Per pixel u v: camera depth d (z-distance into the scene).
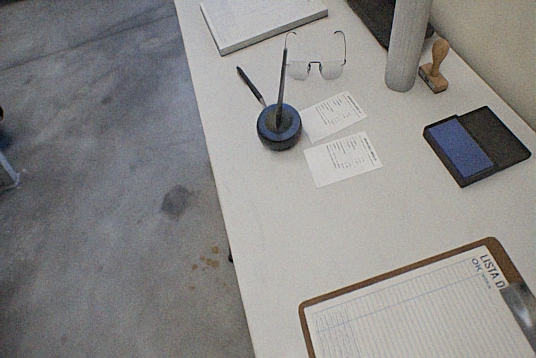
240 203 0.583
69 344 1.281
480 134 0.614
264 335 0.462
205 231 1.498
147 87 2.093
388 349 0.434
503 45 0.640
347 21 0.854
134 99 2.040
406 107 0.672
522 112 0.633
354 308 0.466
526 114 0.626
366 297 0.473
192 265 1.414
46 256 1.501
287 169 0.614
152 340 1.263
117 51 2.345
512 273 0.473
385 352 0.433
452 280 0.474
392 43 0.656
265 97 0.725
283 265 0.515
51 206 1.653
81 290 1.398
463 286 0.468
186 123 1.884
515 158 0.579
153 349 1.245
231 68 0.791
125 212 1.593
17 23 2.711
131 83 2.131
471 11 0.693
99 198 1.653
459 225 0.524
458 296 0.462
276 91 0.732
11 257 1.515
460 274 0.478
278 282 0.501
